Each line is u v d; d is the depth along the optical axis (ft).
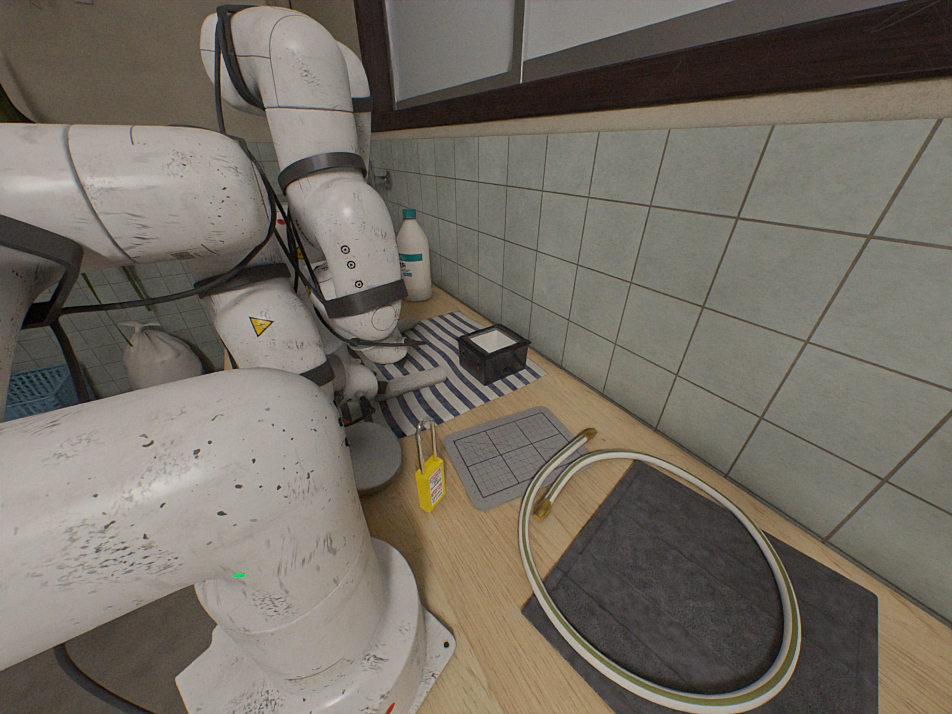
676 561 1.120
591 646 0.907
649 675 0.879
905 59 0.783
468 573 1.102
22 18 3.940
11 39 3.962
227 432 0.387
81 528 0.323
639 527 1.220
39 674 2.855
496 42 2.158
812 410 1.120
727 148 1.113
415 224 2.754
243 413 0.403
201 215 0.690
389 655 0.727
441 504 1.315
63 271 0.655
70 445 0.344
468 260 2.735
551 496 1.299
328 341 1.855
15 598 0.305
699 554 1.139
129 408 0.383
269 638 0.515
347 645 0.632
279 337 1.029
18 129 0.577
